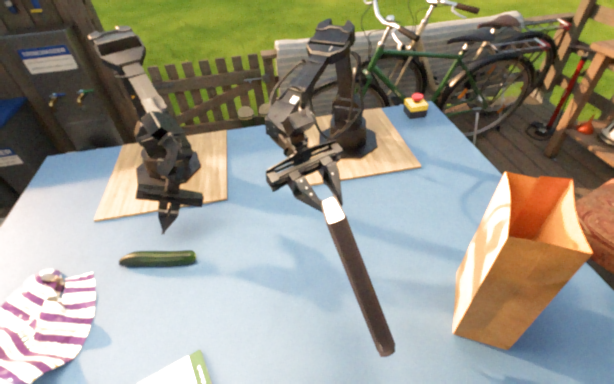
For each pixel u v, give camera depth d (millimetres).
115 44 770
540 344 655
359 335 686
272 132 659
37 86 2114
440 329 686
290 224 918
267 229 909
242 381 633
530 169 2344
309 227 906
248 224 926
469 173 1035
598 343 651
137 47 785
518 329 597
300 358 659
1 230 957
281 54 2284
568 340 658
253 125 2411
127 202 1003
